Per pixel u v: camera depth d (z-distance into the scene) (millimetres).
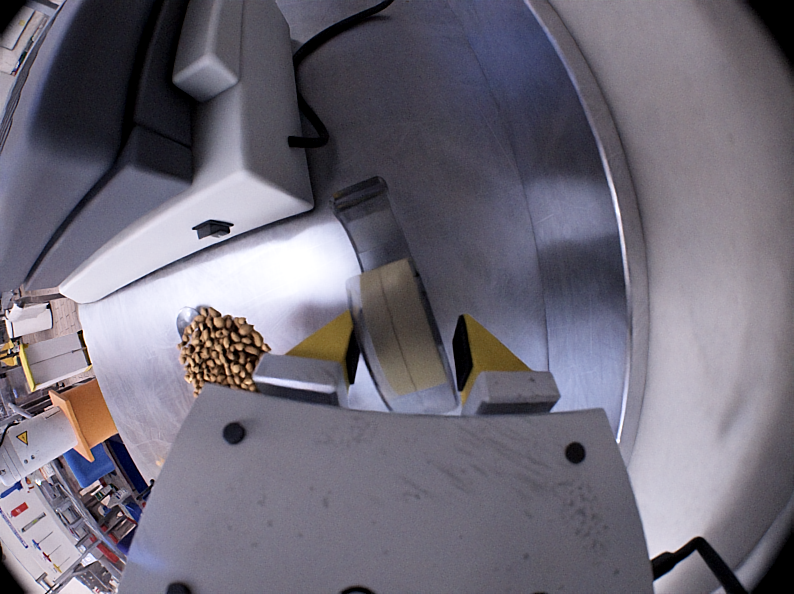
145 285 204
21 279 65
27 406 643
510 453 54
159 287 202
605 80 69
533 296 175
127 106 54
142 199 80
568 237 125
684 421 62
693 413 57
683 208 57
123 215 83
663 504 61
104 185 59
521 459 53
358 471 52
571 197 112
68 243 73
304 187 158
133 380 224
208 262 193
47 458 163
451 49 154
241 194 109
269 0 109
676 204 60
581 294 123
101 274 130
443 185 171
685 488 51
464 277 178
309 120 167
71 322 1387
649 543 60
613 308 96
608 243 92
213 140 91
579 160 95
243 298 194
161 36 54
